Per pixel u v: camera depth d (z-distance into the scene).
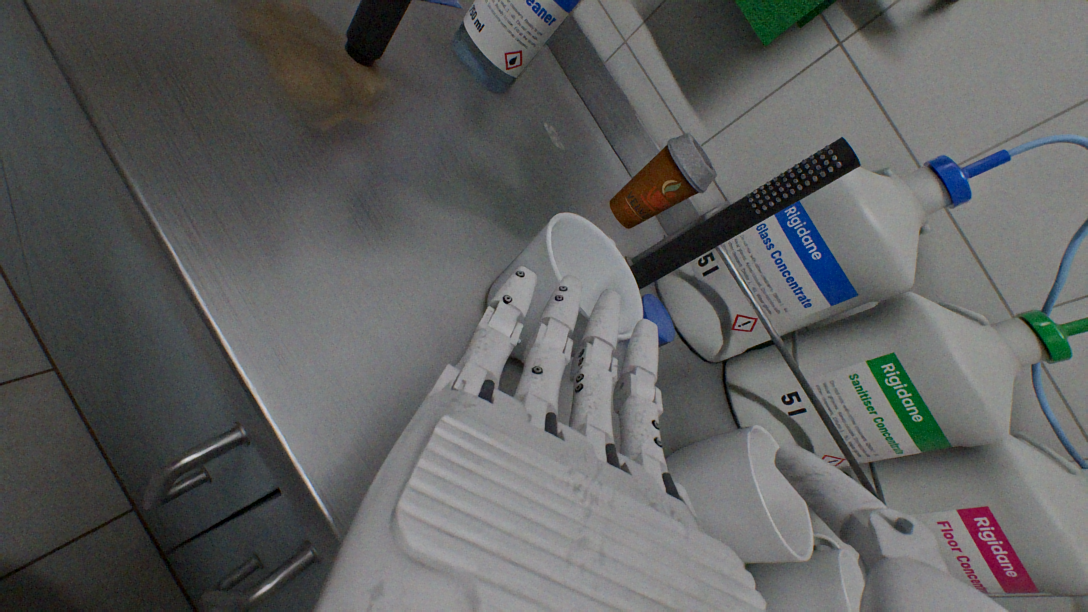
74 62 0.161
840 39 0.469
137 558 0.671
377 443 0.180
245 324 0.164
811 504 0.106
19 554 0.589
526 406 0.108
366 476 0.170
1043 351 0.360
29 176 0.306
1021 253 0.443
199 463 0.191
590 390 0.130
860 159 0.493
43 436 0.657
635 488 0.091
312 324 0.183
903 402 0.381
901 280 0.368
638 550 0.067
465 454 0.064
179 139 0.177
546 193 0.407
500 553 0.053
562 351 0.142
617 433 0.309
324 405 0.171
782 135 0.527
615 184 0.570
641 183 0.478
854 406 0.406
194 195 0.172
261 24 0.240
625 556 0.063
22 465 0.629
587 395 0.128
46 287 0.432
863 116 0.479
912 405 0.378
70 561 0.620
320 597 0.050
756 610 0.069
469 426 0.071
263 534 0.252
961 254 0.470
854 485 0.101
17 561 0.585
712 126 0.566
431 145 0.307
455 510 0.054
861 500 0.096
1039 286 0.444
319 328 0.185
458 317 0.248
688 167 0.438
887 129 0.472
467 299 0.260
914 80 0.447
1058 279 0.368
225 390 0.168
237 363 0.156
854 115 0.483
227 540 0.320
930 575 0.075
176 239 0.160
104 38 0.173
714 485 0.269
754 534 0.249
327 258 0.203
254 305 0.169
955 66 0.427
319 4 0.288
